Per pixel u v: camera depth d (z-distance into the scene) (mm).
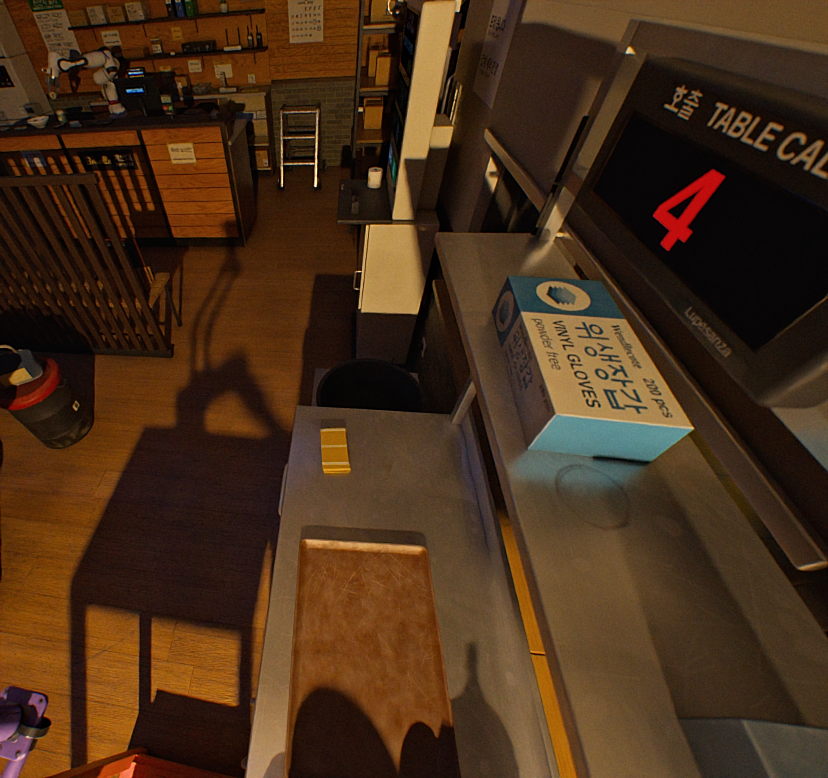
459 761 595
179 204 3210
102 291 2326
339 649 706
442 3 1096
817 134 220
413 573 789
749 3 390
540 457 353
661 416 307
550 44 789
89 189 1666
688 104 308
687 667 242
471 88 1413
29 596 1556
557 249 596
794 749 181
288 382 2295
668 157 325
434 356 1801
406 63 1368
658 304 492
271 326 2662
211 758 1193
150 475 1919
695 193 298
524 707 624
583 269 634
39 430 1916
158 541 1687
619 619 263
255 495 1813
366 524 869
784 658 241
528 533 307
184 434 2081
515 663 664
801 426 251
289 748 609
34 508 1828
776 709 225
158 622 1468
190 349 2551
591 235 635
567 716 235
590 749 219
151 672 1359
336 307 2765
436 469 952
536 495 328
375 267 1812
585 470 341
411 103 1295
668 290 322
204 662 1372
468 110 1439
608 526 306
